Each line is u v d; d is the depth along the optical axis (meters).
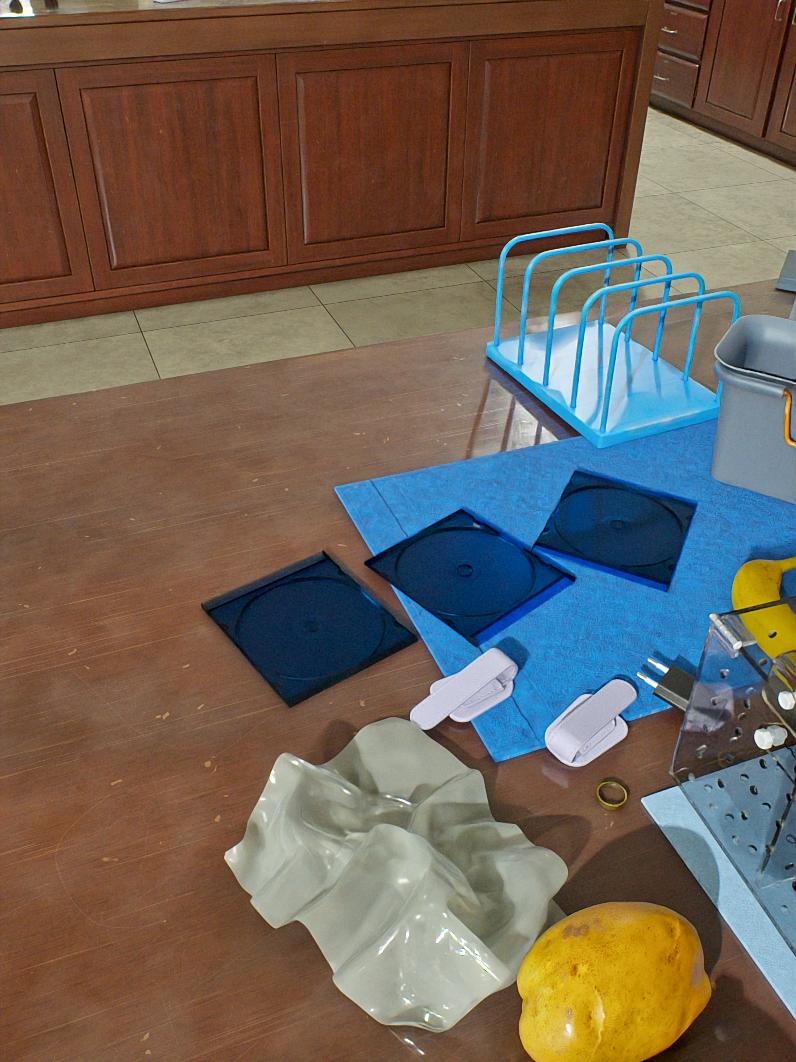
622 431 1.025
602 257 3.602
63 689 0.748
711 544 0.899
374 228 3.281
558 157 3.383
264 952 0.580
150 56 2.717
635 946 0.506
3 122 2.690
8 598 0.832
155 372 2.839
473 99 3.152
